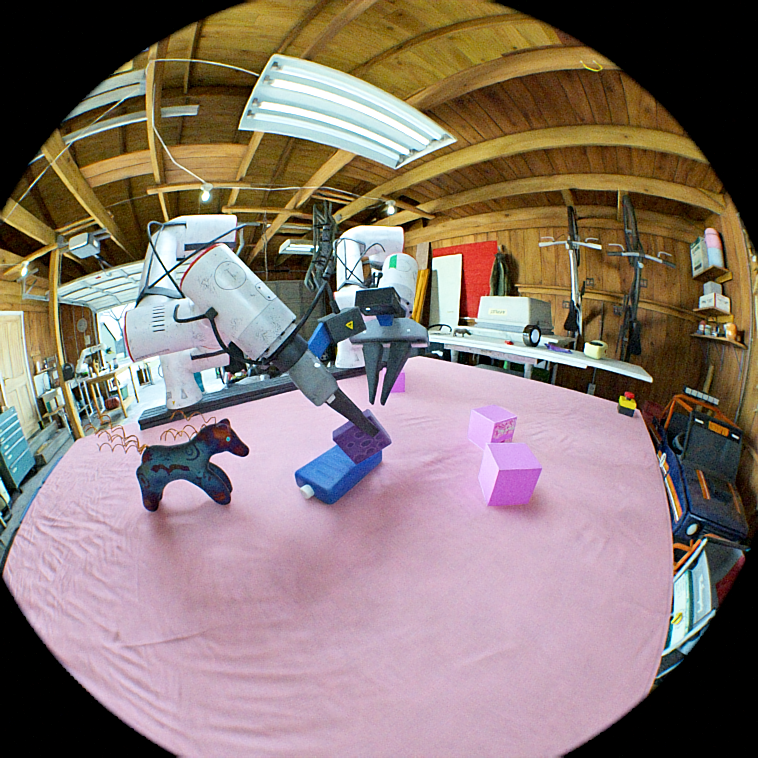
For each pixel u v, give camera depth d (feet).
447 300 11.125
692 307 2.463
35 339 3.886
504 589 0.623
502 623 0.490
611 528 0.688
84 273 6.254
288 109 2.009
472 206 7.774
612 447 1.323
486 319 5.215
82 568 0.355
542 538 0.802
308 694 0.299
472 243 9.341
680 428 2.211
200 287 0.665
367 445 1.227
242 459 1.544
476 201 6.367
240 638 0.450
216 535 0.891
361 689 0.332
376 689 0.332
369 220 13.983
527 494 1.016
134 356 0.729
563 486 1.090
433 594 0.667
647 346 4.528
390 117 2.662
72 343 7.578
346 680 0.362
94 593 0.294
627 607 0.282
